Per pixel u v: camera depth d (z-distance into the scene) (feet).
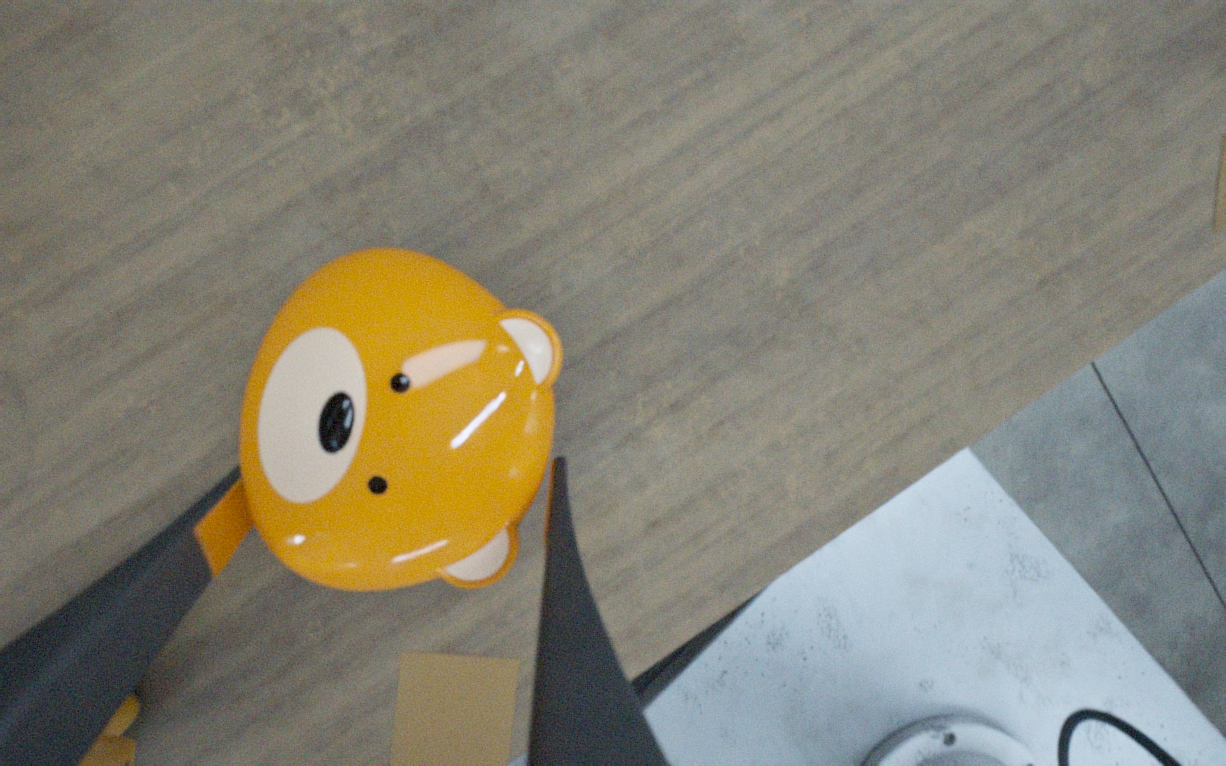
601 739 0.329
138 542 0.743
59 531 0.733
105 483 0.735
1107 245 0.850
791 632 1.086
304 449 0.504
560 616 0.407
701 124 0.782
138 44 0.709
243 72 0.722
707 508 0.814
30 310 0.714
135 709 0.734
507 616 0.795
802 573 1.081
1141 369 3.985
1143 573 4.080
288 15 0.723
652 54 0.770
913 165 0.814
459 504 0.521
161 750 0.761
